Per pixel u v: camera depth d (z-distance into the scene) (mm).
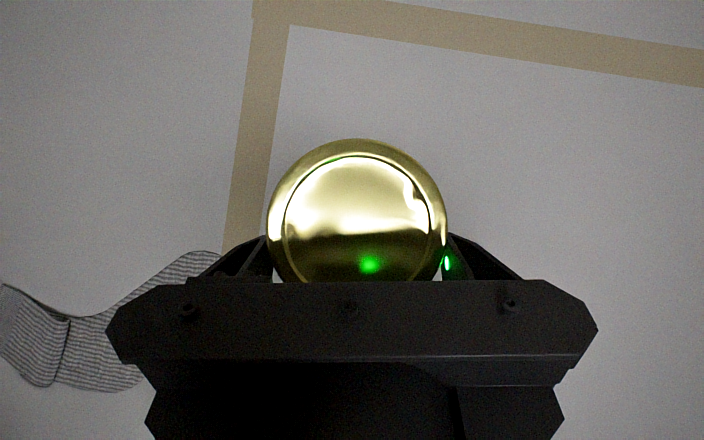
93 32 409
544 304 90
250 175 422
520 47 406
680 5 401
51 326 419
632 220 423
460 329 86
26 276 435
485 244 427
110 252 432
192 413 104
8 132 420
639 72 408
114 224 429
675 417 444
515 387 107
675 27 403
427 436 89
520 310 89
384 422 86
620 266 428
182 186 424
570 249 426
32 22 409
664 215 422
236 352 82
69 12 408
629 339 435
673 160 416
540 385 107
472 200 422
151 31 409
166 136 419
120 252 432
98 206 427
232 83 413
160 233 429
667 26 403
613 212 422
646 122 413
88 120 418
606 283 430
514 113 413
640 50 406
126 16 408
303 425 87
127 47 411
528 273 429
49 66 413
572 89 410
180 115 417
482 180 420
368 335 85
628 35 404
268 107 415
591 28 404
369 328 86
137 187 425
